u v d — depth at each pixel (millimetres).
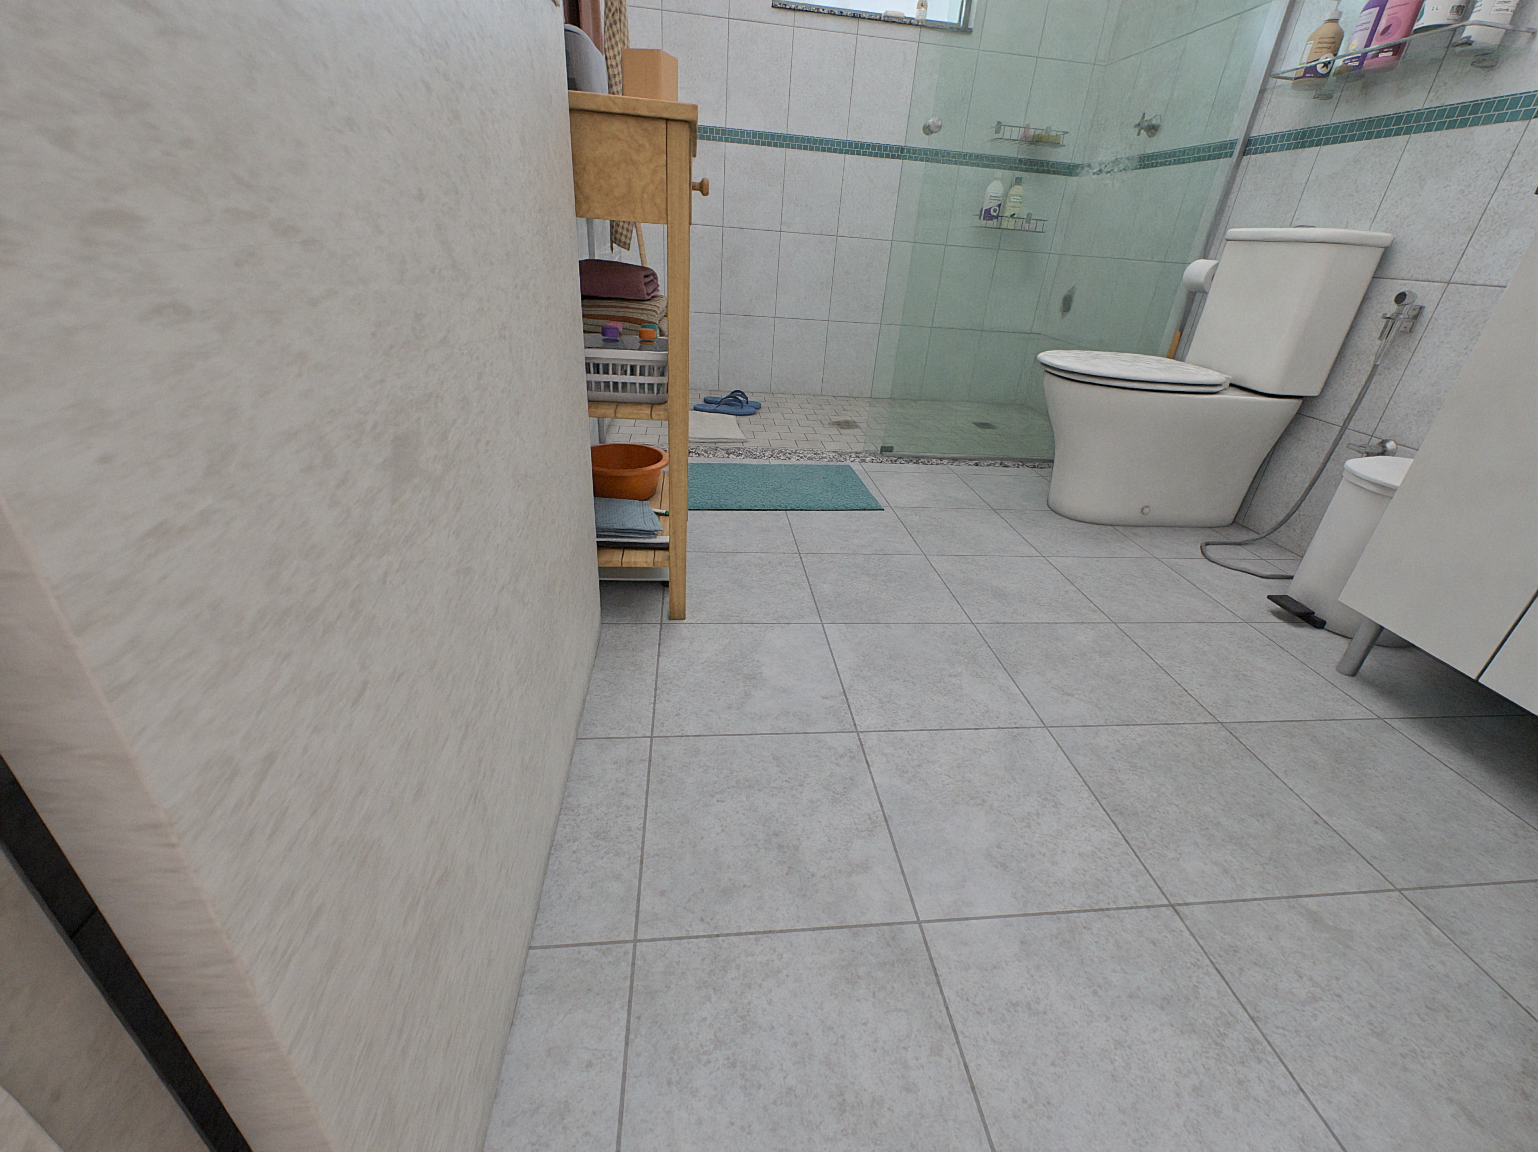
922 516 1863
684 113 892
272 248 254
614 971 672
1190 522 1926
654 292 1326
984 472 2275
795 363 3080
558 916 720
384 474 348
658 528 1282
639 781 903
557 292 789
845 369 3120
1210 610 1477
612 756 941
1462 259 1426
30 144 161
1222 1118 595
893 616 1352
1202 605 1497
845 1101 585
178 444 208
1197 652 1312
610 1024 627
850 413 2872
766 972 682
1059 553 1700
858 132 2677
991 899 778
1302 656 1328
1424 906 813
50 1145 199
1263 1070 633
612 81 1944
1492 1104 621
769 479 2022
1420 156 1510
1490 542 1010
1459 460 1051
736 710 1051
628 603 1322
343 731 309
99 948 342
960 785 940
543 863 743
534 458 681
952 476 2209
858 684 1136
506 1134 547
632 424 2465
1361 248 1545
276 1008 261
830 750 985
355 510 318
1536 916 812
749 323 2972
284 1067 272
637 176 928
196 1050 260
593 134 899
